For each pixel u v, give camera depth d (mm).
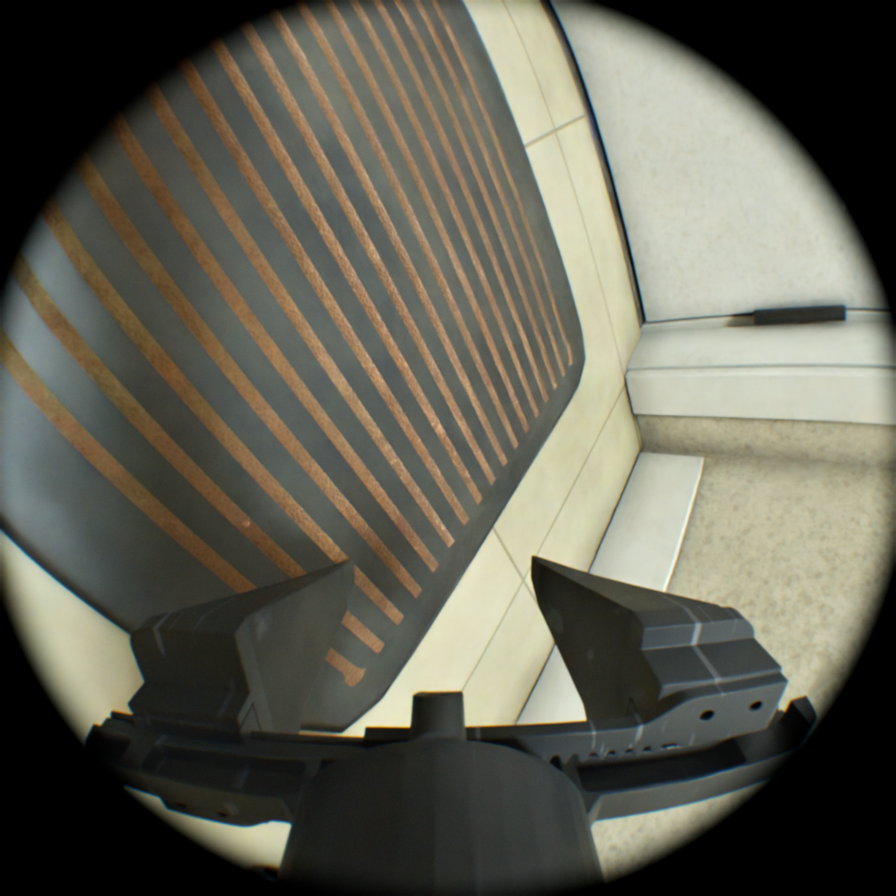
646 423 566
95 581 140
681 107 361
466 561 303
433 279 257
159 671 88
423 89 237
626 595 103
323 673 217
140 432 149
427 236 250
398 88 223
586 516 463
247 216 171
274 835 199
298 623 115
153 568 155
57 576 130
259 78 165
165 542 158
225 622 89
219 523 174
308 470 203
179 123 144
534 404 355
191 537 165
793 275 408
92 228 129
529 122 331
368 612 238
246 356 177
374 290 225
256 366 181
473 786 55
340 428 215
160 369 152
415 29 226
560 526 417
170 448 157
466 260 278
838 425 404
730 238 424
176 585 162
